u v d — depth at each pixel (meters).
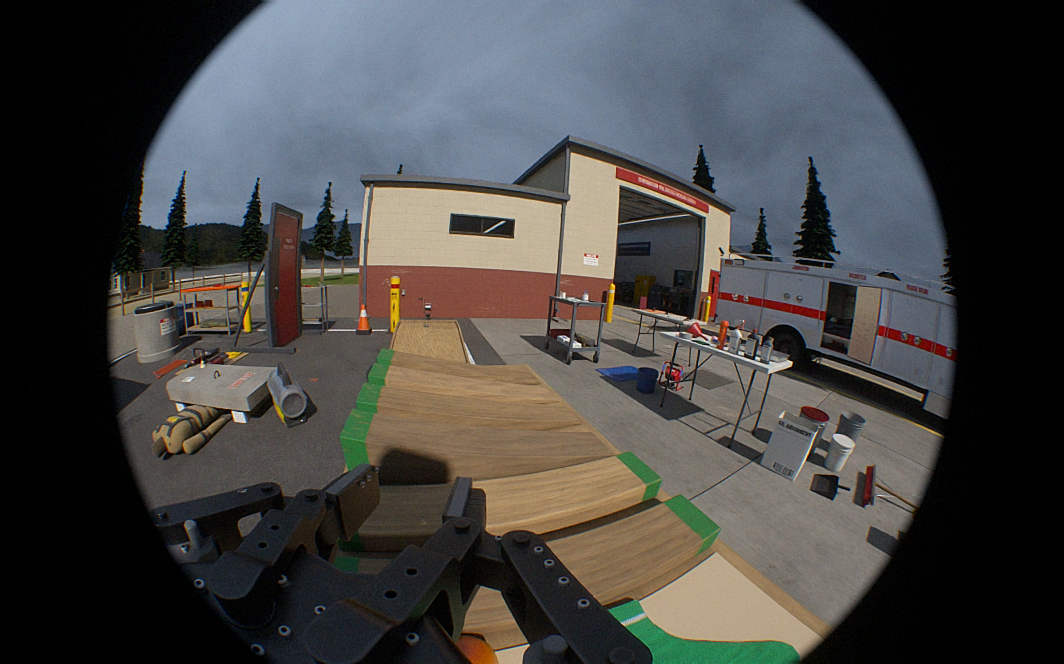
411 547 0.053
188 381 1.203
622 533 0.272
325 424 1.762
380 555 0.234
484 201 6.427
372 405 0.444
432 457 0.376
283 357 2.892
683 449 1.887
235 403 1.328
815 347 3.434
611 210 7.633
